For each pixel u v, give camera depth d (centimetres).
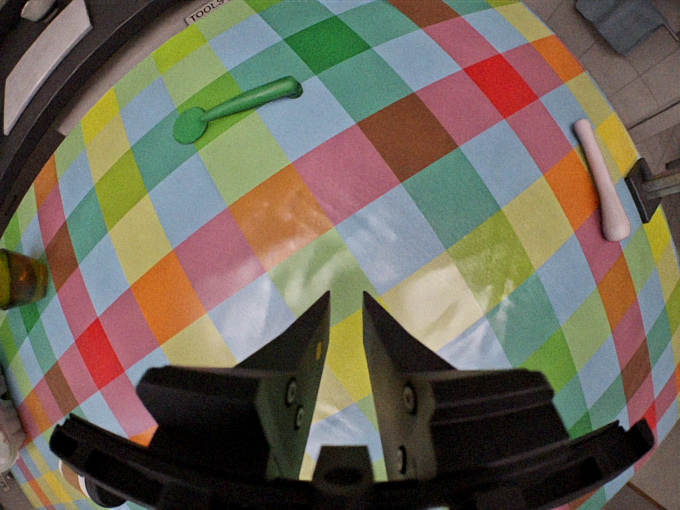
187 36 23.9
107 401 22.0
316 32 23.1
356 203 22.0
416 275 21.5
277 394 5.8
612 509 61.2
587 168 21.2
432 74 22.4
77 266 22.9
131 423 21.8
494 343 20.9
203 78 23.3
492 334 20.9
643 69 46.4
